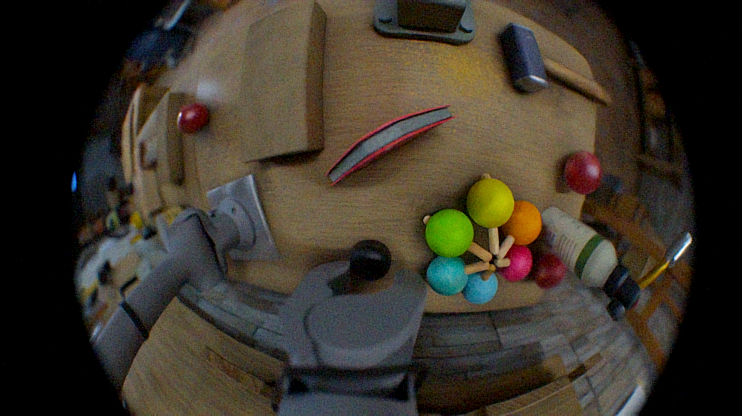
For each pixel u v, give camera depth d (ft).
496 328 0.924
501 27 0.310
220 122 0.602
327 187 0.743
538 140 0.542
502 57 0.400
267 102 0.445
